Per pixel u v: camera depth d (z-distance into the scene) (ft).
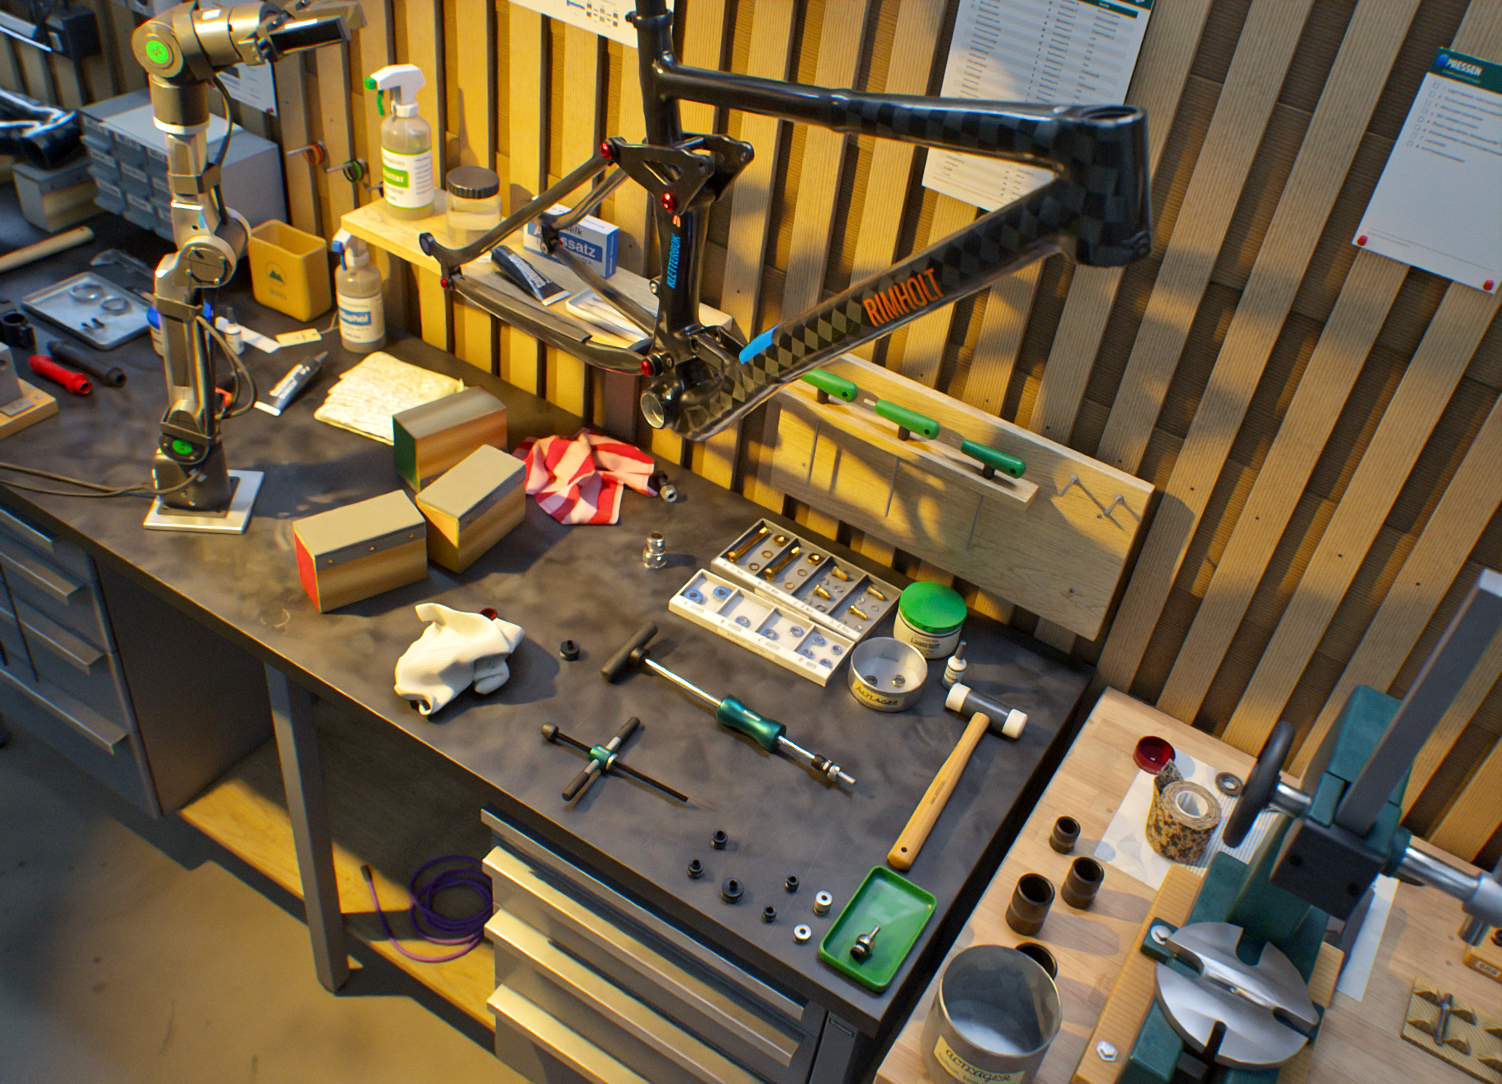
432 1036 7.553
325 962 7.456
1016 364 5.665
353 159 7.071
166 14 4.803
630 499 6.648
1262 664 5.723
